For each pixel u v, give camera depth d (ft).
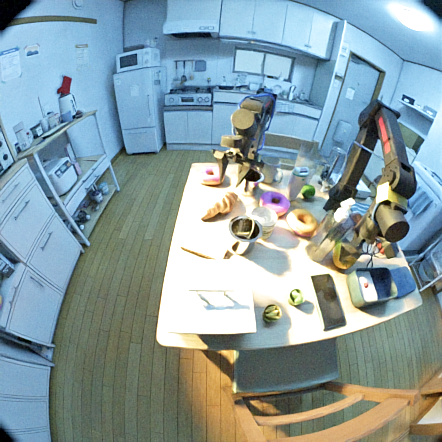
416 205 3.503
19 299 1.510
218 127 6.677
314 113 5.937
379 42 3.172
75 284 3.199
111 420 1.525
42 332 1.870
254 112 1.397
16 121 1.570
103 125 5.313
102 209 4.500
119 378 2.172
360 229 1.182
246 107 1.472
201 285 1.066
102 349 2.459
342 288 1.370
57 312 2.465
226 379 2.474
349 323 1.155
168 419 1.826
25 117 1.795
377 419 0.424
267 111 2.041
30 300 1.776
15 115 1.466
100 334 2.645
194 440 1.590
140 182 5.769
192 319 0.924
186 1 2.650
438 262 3.186
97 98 4.371
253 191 1.989
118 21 2.973
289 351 1.677
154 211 4.916
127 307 3.135
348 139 8.442
